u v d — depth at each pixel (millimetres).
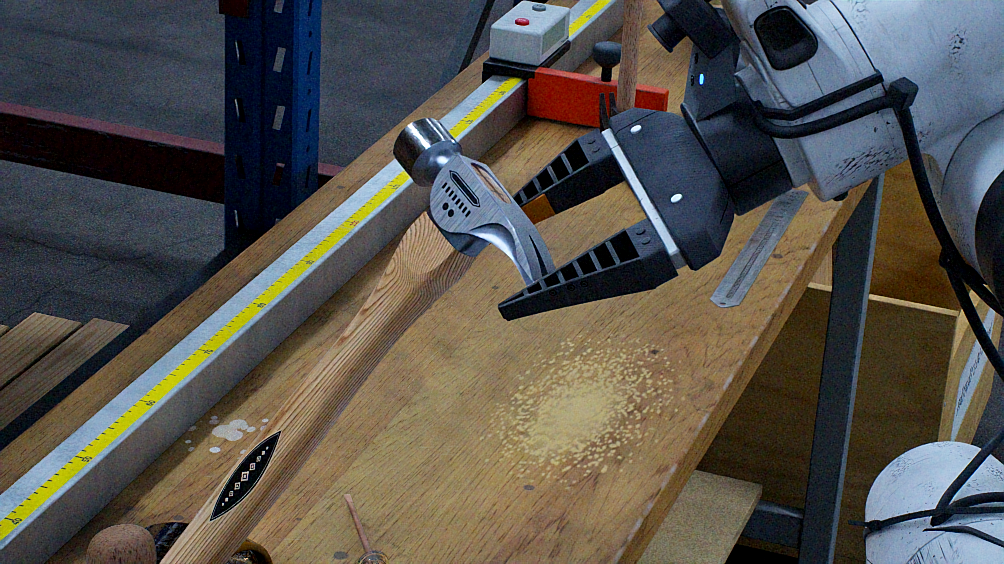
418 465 1822
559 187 1134
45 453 1807
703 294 2146
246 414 1884
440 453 1842
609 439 1879
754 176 1078
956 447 1377
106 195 4569
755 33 1040
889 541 1328
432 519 1748
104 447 1729
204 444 1835
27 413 2415
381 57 5410
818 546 3141
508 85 2506
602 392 1951
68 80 5155
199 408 1866
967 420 3522
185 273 4254
